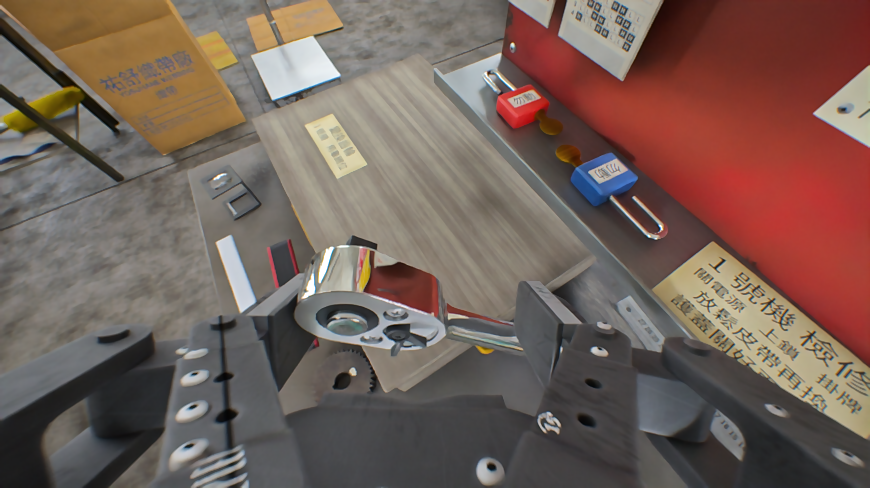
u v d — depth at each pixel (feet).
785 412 0.169
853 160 0.549
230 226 1.409
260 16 7.666
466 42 6.934
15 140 4.675
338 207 1.176
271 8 7.909
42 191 5.208
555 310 0.299
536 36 1.045
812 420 0.166
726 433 0.979
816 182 0.606
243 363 0.165
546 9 0.867
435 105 1.436
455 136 1.337
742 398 0.181
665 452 0.231
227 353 0.172
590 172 0.856
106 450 0.200
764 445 0.165
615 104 0.908
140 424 0.212
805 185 0.622
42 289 4.343
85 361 0.185
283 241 1.361
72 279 4.405
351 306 0.290
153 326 4.049
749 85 0.628
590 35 0.789
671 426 0.229
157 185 5.196
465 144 1.313
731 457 0.218
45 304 4.234
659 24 0.717
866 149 0.530
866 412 0.615
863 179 0.549
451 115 1.401
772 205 0.686
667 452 0.229
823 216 0.619
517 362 1.101
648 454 0.962
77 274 4.441
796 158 0.615
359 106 1.447
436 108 1.426
